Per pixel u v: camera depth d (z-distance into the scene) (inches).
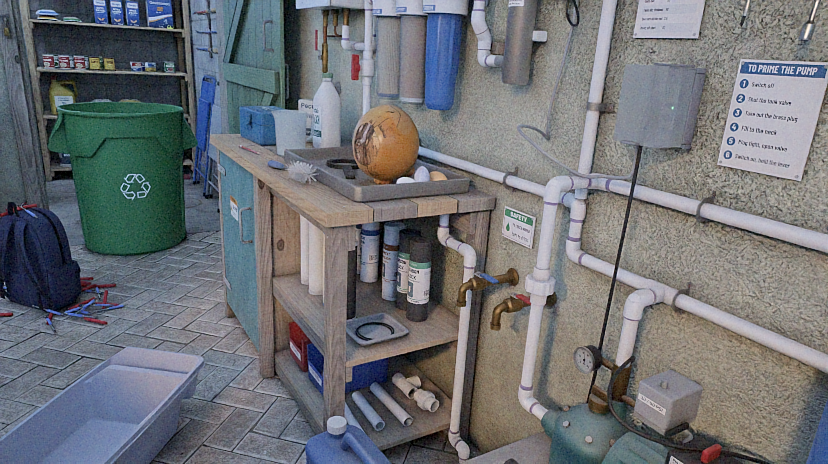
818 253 34.55
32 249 92.88
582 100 49.01
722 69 38.37
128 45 195.70
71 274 97.23
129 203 119.40
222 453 65.65
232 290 91.97
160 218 124.51
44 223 93.16
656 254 44.44
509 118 57.56
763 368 38.18
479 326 66.23
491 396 65.71
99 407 69.72
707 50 39.12
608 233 48.30
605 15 44.28
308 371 74.81
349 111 90.17
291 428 70.66
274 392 77.80
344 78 90.33
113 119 112.57
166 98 206.72
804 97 33.98
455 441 65.07
